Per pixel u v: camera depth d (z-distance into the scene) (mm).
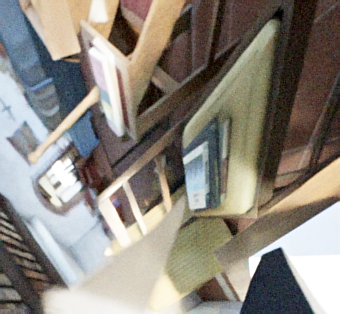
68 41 610
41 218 5778
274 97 293
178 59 701
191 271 915
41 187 7274
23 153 3896
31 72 1385
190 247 896
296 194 149
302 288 60
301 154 533
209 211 600
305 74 434
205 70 515
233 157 400
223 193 476
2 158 3691
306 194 143
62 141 4090
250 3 445
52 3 531
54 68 1454
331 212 121
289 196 155
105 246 8111
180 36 643
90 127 2128
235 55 306
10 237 3928
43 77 1446
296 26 238
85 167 3336
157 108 535
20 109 3192
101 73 472
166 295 953
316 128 473
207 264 899
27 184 4501
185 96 549
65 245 8026
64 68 1489
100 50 440
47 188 8001
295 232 129
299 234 122
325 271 93
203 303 2264
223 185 458
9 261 2922
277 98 291
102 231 8011
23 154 3852
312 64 415
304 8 228
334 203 130
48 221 6083
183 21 577
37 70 1394
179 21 572
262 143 352
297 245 112
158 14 370
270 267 74
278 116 311
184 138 506
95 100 622
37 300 2993
